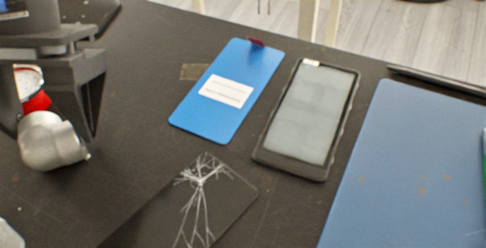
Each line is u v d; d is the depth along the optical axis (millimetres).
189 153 377
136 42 484
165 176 362
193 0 1205
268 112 405
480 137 371
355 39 1593
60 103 315
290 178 355
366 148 368
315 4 622
